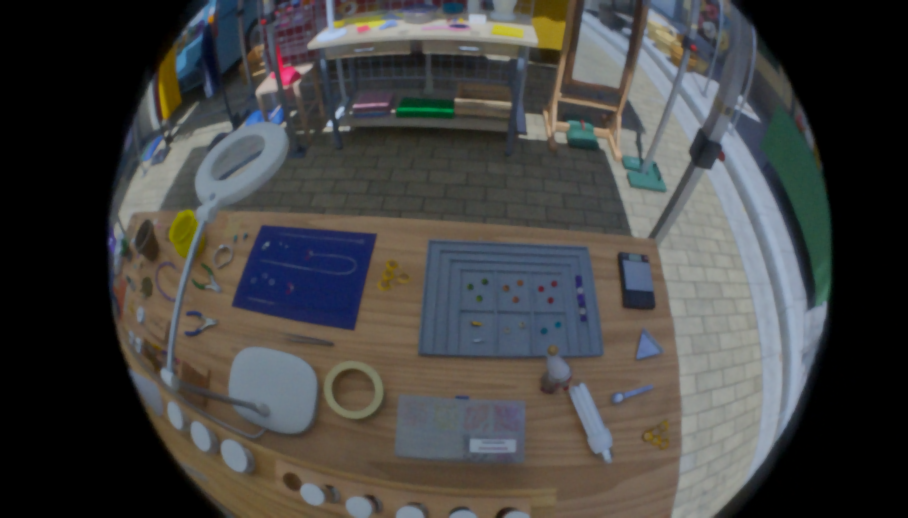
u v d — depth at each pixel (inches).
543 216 71.39
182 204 70.53
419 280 28.15
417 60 108.77
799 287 58.13
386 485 12.95
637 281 27.85
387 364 24.20
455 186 74.87
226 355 22.97
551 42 101.71
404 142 82.55
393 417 22.04
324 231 30.24
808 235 55.54
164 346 21.86
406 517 9.39
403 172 76.73
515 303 27.09
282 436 20.09
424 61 108.27
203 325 23.80
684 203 30.34
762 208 73.16
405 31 57.38
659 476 19.00
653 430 21.43
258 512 10.27
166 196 72.67
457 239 30.49
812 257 52.94
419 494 11.67
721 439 43.85
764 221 70.24
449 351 24.76
